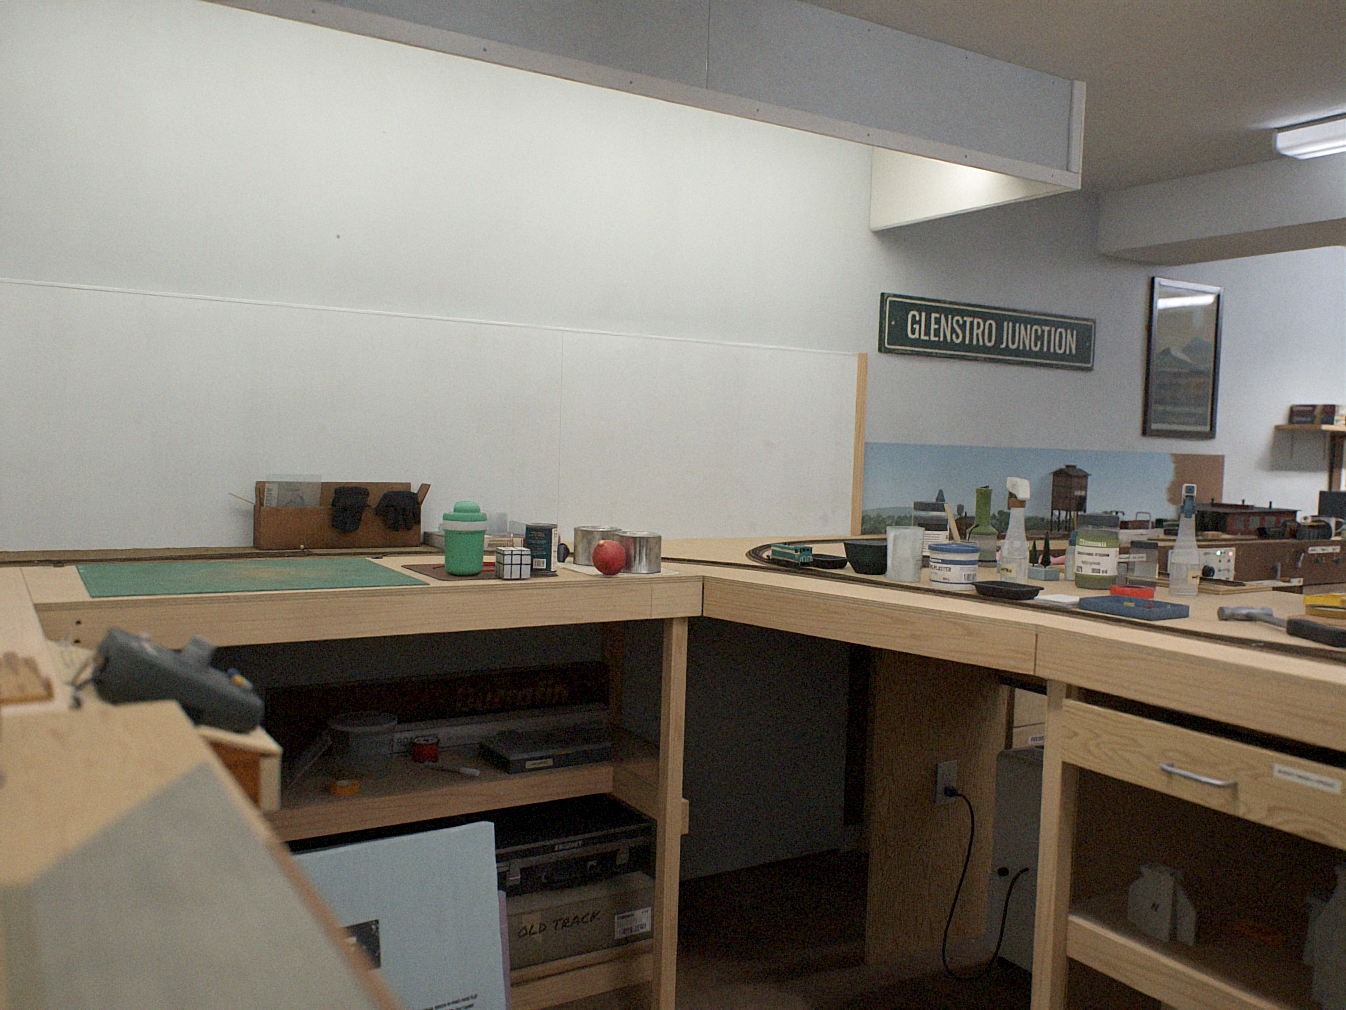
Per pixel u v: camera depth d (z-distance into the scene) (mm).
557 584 2261
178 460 2583
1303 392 4990
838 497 3611
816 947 3026
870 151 3618
